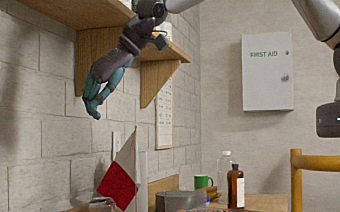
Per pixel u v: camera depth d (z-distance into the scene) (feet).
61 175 4.031
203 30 10.596
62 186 4.043
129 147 4.193
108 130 5.117
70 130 4.229
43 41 3.786
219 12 10.496
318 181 9.603
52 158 3.910
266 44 9.623
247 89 9.703
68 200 4.152
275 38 9.569
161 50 2.952
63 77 4.140
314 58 9.764
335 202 9.469
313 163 8.071
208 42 10.543
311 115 9.722
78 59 4.336
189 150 9.213
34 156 3.609
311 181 9.649
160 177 7.111
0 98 3.212
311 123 9.714
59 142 4.019
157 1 3.098
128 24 3.181
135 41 3.133
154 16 3.110
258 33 10.182
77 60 4.339
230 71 10.342
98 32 4.283
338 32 3.571
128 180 4.300
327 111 3.636
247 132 10.146
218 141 10.345
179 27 8.602
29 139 3.545
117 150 5.291
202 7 10.633
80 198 4.391
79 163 4.385
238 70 10.284
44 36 3.805
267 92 9.564
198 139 10.141
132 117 5.909
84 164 4.493
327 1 3.502
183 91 8.856
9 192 3.267
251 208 6.056
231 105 10.294
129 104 5.809
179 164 8.354
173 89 8.053
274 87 9.523
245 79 9.728
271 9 10.116
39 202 3.664
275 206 6.180
